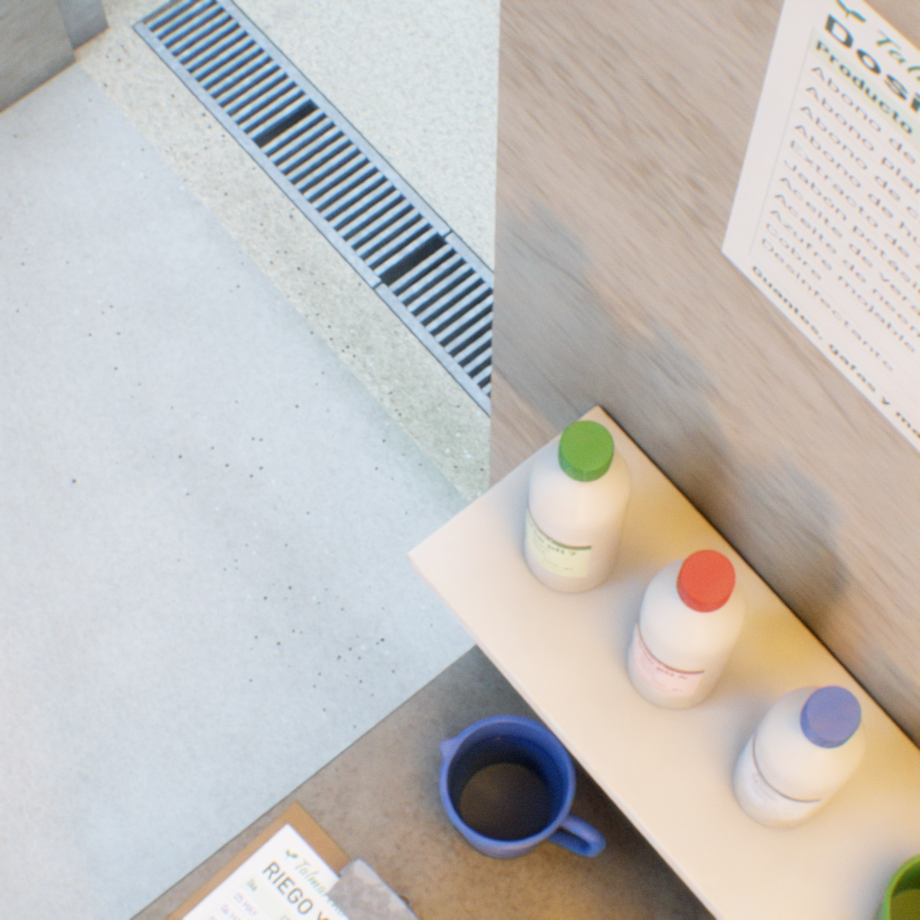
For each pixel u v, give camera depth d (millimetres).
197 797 2221
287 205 2550
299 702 2268
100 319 2482
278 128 2730
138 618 2313
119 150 2589
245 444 2406
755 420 897
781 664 1006
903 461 788
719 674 958
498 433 1293
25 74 2589
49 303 2493
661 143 789
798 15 626
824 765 860
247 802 2218
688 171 784
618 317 962
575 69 812
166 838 2201
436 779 1373
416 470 2390
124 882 2179
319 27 2670
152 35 2670
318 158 2580
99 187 2565
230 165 2577
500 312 1119
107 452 2404
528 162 928
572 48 801
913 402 739
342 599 2321
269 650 2295
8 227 2541
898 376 736
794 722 863
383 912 1316
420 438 2408
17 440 2412
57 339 2470
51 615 2315
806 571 967
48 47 2578
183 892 1340
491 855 1329
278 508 2370
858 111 634
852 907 952
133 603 2321
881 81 610
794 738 861
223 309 2486
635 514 1042
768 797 915
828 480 868
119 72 2643
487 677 1404
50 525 2363
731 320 846
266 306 2487
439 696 1399
